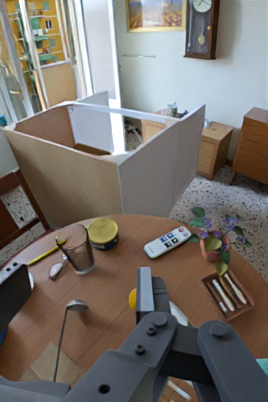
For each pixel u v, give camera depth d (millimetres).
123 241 706
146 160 1022
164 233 726
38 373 396
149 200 1230
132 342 54
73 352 443
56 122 1634
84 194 1136
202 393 51
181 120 1249
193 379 55
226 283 557
